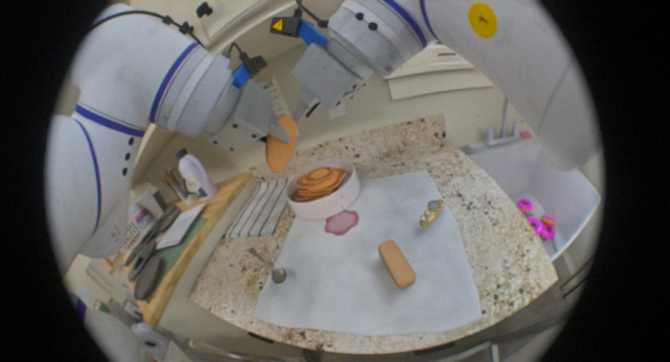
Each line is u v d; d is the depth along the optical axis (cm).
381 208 38.7
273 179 78.3
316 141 66.3
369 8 8.1
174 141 72.8
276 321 22.6
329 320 21.0
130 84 5.0
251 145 71.2
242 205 68.8
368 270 26.9
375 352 14.3
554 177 22.7
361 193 46.3
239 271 36.0
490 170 46.7
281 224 47.3
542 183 31.7
